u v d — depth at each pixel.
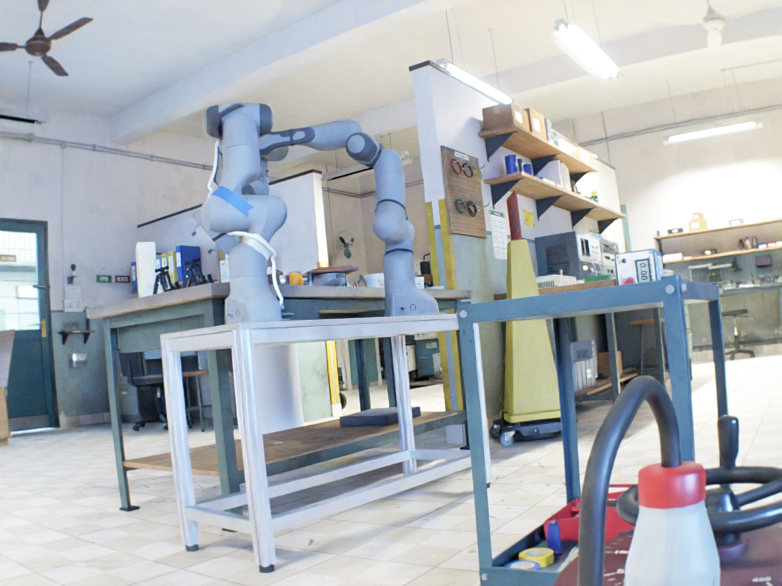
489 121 4.118
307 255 5.925
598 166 6.228
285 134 2.567
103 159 7.092
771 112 7.317
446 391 3.687
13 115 5.166
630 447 2.903
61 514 2.413
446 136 3.808
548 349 3.462
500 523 1.959
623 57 6.282
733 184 7.655
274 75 5.957
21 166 6.239
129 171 7.374
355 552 1.807
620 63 6.303
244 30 5.589
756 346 7.497
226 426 2.144
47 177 6.492
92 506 2.568
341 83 7.086
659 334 4.615
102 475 3.351
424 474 2.187
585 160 5.175
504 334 4.037
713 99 7.757
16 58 5.271
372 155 2.482
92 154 6.976
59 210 6.590
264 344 2.199
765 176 7.409
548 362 3.451
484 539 1.112
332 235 10.213
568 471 1.483
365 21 5.117
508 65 6.920
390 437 2.864
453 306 3.419
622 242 6.585
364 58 6.483
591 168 5.196
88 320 6.662
